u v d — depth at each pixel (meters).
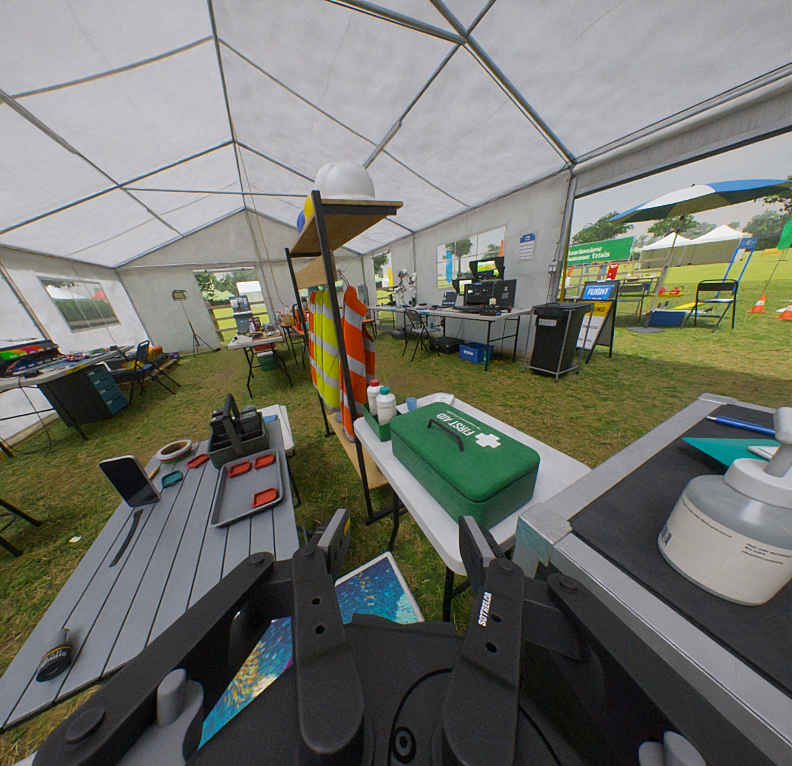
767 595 0.178
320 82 2.251
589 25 1.473
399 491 0.623
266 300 6.746
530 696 0.350
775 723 0.141
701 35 1.398
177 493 0.702
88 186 2.912
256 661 0.359
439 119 2.340
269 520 0.585
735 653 0.167
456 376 3.118
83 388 2.778
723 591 0.187
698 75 1.575
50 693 0.351
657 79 1.645
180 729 0.052
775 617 0.179
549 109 2.015
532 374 2.935
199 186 4.090
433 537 0.498
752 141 1.580
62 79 1.817
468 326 4.259
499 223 3.271
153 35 1.851
